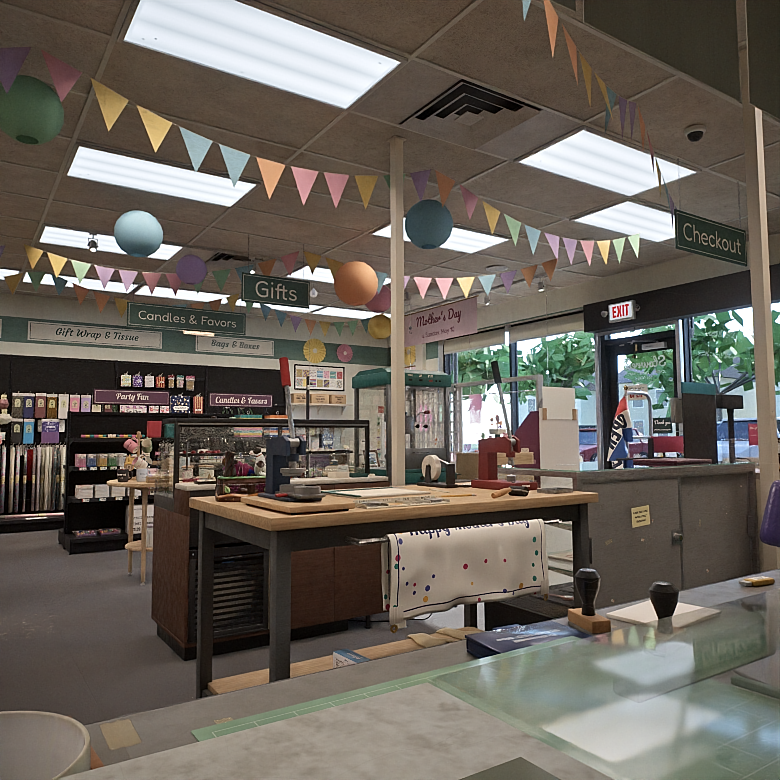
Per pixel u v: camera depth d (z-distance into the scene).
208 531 2.129
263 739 0.123
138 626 3.840
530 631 0.611
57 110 3.093
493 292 8.297
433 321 8.326
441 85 3.395
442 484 2.505
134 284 7.685
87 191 4.855
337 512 1.715
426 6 2.786
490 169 4.468
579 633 0.604
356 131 3.920
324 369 10.622
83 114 3.680
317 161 4.348
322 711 0.135
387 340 11.339
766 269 3.008
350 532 1.756
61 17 2.846
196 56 3.108
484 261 6.855
